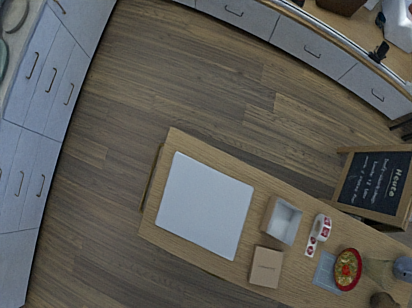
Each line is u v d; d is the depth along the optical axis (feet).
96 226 6.227
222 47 6.693
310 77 6.615
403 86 4.955
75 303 6.010
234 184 3.365
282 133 6.456
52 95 5.207
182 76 6.611
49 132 5.488
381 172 4.528
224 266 3.281
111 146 6.433
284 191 3.377
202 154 3.430
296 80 6.603
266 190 3.379
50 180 6.050
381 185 4.387
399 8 4.421
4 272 4.668
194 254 3.299
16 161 4.504
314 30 5.164
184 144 3.443
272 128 6.469
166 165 3.416
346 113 6.515
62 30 4.816
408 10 4.183
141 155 6.408
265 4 5.244
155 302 6.036
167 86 6.585
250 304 6.025
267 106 6.528
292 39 5.856
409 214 3.513
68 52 5.306
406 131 6.467
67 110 6.023
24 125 4.502
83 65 6.130
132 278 6.097
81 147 6.433
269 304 6.019
